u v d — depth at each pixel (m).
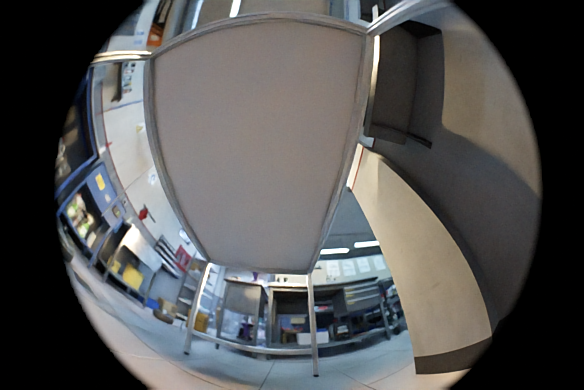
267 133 0.424
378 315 2.492
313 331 0.601
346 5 0.538
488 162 0.124
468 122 0.170
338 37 0.236
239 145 0.442
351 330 1.284
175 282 1.852
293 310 1.601
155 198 1.675
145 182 1.413
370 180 0.768
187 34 0.147
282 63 0.295
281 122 0.406
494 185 0.107
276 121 0.403
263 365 0.497
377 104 0.440
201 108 0.349
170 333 0.444
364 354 0.569
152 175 1.573
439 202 0.342
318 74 0.318
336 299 1.501
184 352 0.261
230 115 0.379
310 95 0.358
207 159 0.461
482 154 0.143
